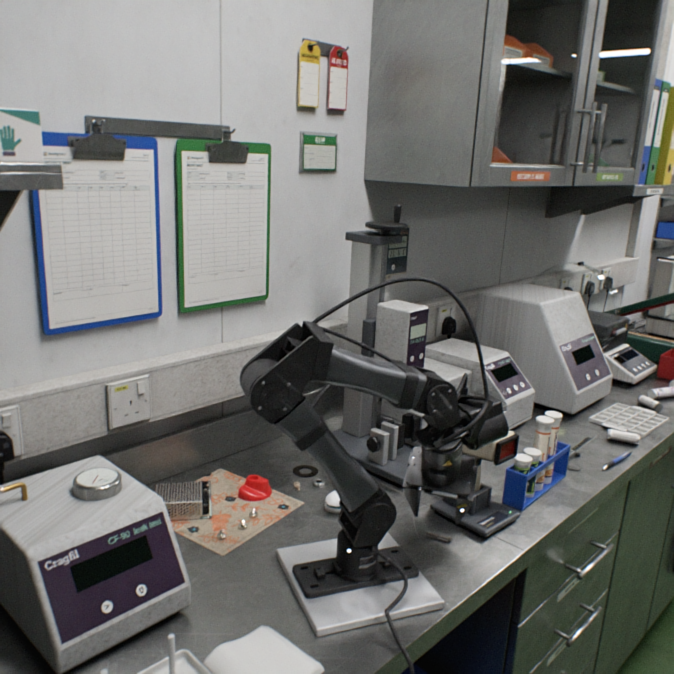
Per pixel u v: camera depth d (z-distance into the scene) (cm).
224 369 136.3
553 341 172.8
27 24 99.4
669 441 166.7
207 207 128.3
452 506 124.2
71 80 105.8
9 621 92.1
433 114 143.6
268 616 95.2
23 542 83.1
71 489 96.3
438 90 141.7
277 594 100.0
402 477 132.5
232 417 143.0
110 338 121.0
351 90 151.0
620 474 143.3
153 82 115.9
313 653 88.4
